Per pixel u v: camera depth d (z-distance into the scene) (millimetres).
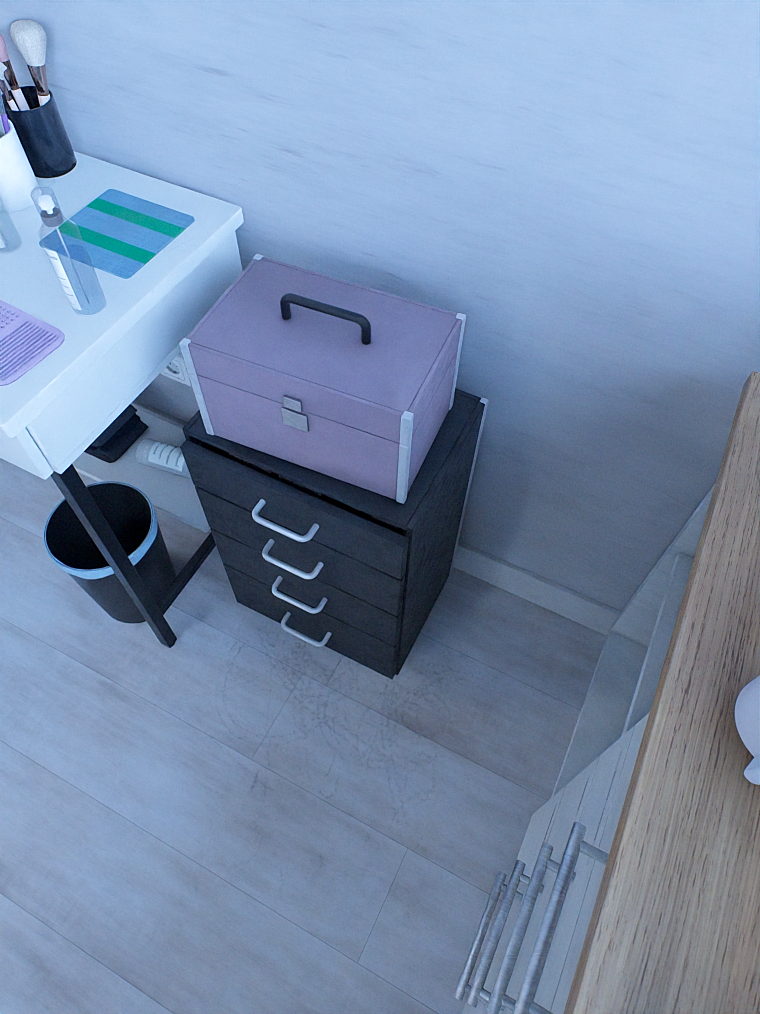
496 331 978
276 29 792
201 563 1385
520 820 1240
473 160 800
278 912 1153
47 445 848
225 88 883
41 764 1280
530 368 1000
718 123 656
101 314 867
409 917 1152
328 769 1284
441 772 1285
